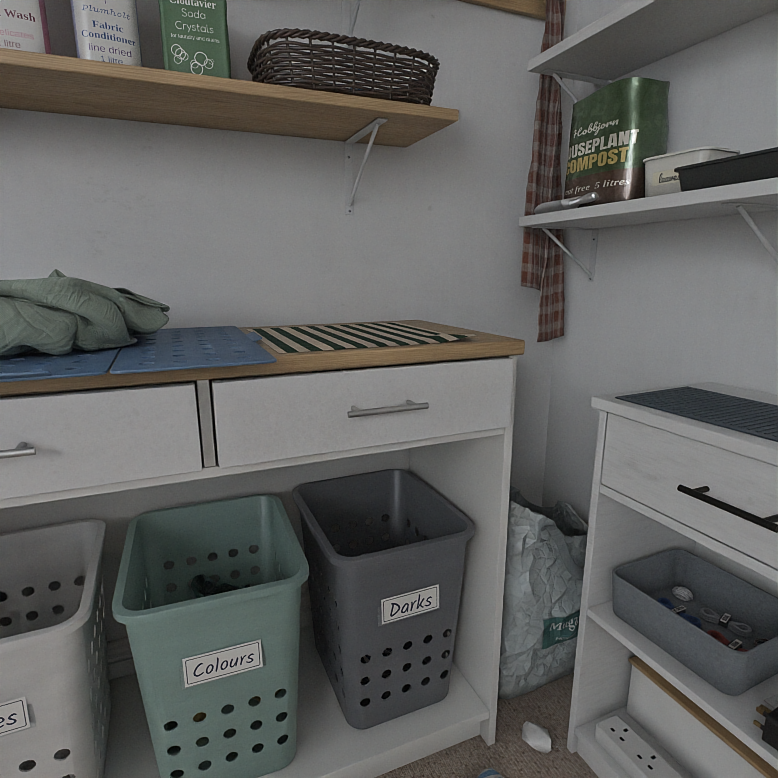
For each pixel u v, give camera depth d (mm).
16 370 592
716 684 776
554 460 1488
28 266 933
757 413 771
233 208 1047
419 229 1215
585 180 1098
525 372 1429
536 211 1152
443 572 973
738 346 974
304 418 736
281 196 1078
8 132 882
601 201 1067
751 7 855
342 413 758
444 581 980
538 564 1096
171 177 992
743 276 954
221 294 1073
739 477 679
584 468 1379
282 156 1062
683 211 902
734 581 925
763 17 884
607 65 1096
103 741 923
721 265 989
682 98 1031
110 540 1061
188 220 1019
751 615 900
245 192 1049
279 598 824
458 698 1076
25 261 930
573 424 1402
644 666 1018
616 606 938
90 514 1036
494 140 1242
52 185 921
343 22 1050
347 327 1042
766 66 886
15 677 709
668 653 850
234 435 702
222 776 878
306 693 1090
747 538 676
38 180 912
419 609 965
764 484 650
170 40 829
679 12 871
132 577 876
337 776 925
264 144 1044
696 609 957
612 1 1163
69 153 921
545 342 1434
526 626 1099
